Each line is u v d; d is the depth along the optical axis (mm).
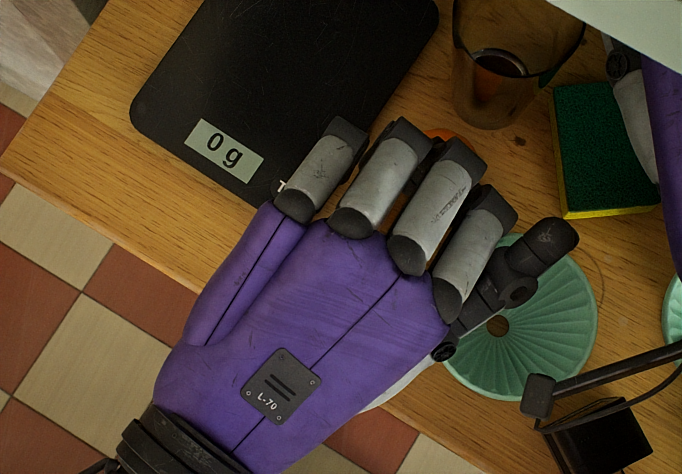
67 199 787
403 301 576
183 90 783
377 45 787
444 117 794
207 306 594
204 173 771
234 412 590
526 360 714
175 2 815
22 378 1642
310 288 573
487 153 788
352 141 611
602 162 752
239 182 769
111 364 1642
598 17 417
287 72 784
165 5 815
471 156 627
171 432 585
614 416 681
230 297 586
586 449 678
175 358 600
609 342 760
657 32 401
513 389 681
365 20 790
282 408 592
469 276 602
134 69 806
